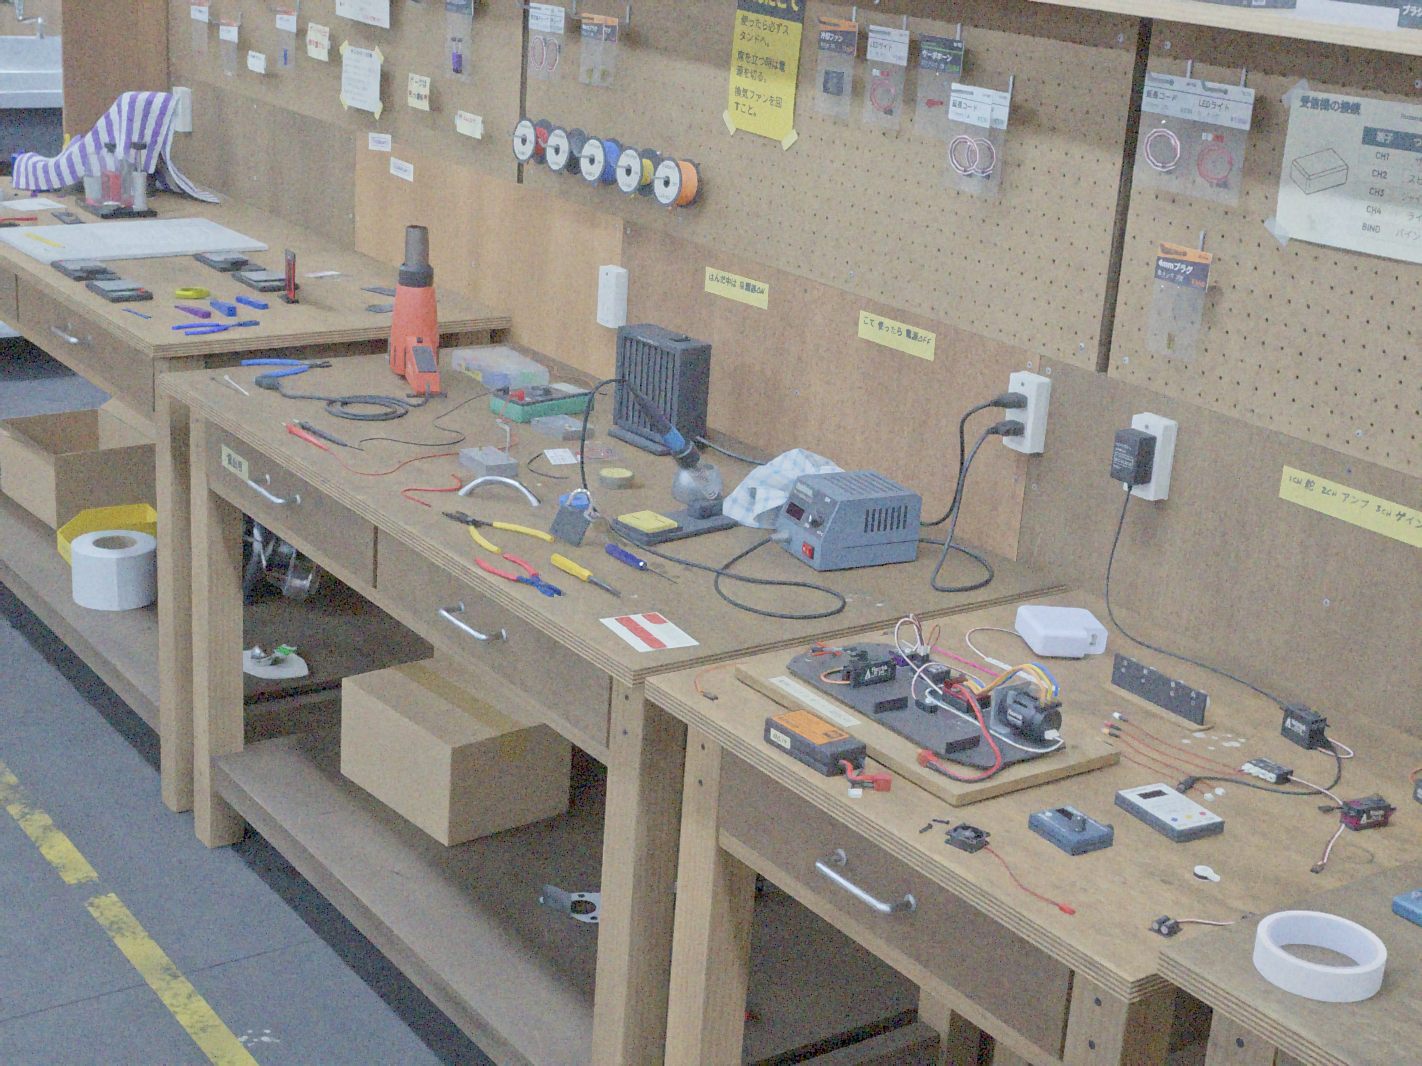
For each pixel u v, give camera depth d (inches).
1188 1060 95.81
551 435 116.19
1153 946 65.55
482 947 109.26
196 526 125.46
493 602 96.15
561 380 128.32
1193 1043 70.12
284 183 163.64
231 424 115.40
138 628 148.29
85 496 167.43
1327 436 85.00
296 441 112.03
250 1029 111.86
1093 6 85.64
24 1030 110.33
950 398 103.26
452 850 119.38
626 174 120.40
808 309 111.60
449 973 106.57
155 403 128.40
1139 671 84.72
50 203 163.87
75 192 169.63
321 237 158.48
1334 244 83.18
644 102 121.67
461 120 137.51
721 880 84.61
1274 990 60.31
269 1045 110.53
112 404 178.14
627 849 89.31
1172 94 87.79
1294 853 72.51
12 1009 112.16
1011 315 98.98
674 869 90.62
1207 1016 70.13
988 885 68.72
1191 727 82.23
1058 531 98.27
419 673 127.53
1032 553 99.91
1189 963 61.48
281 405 118.64
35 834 131.19
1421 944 63.55
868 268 107.10
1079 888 68.95
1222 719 83.64
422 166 144.80
